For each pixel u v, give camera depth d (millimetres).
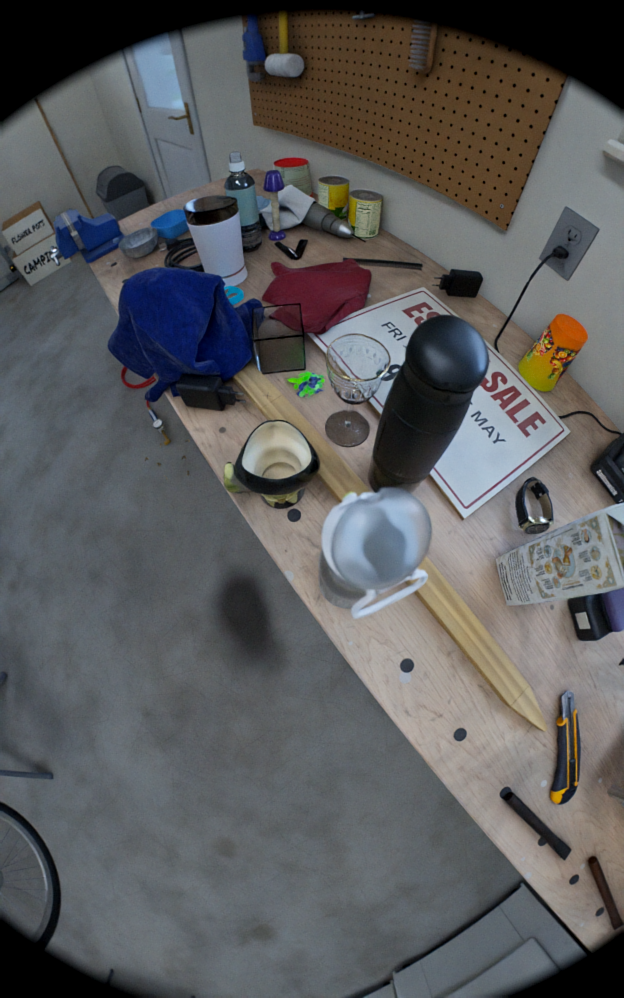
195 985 718
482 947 679
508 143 328
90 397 1585
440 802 1042
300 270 613
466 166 414
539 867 302
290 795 1061
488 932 731
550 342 450
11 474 1453
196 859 956
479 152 375
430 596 409
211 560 1330
